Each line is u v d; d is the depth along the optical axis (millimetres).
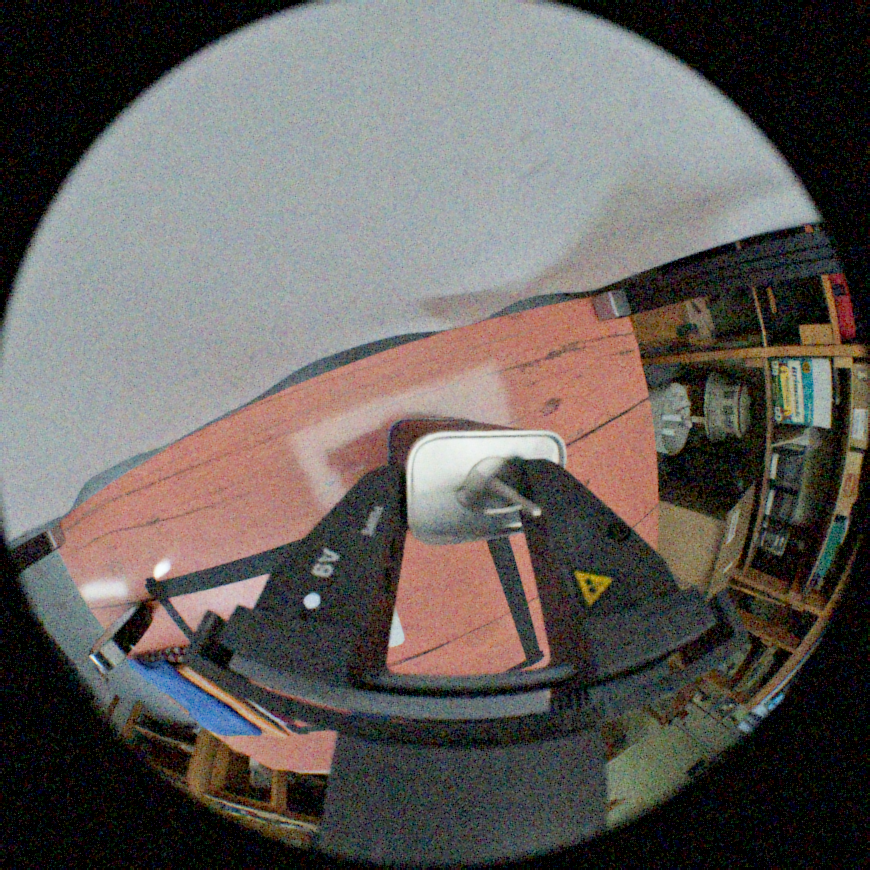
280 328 99
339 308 108
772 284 364
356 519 87
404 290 115
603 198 52
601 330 248
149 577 158
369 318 140
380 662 58
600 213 61
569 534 72
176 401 90
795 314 324
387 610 72
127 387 51
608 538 68
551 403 238
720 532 615
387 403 206
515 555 244
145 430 98
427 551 223
